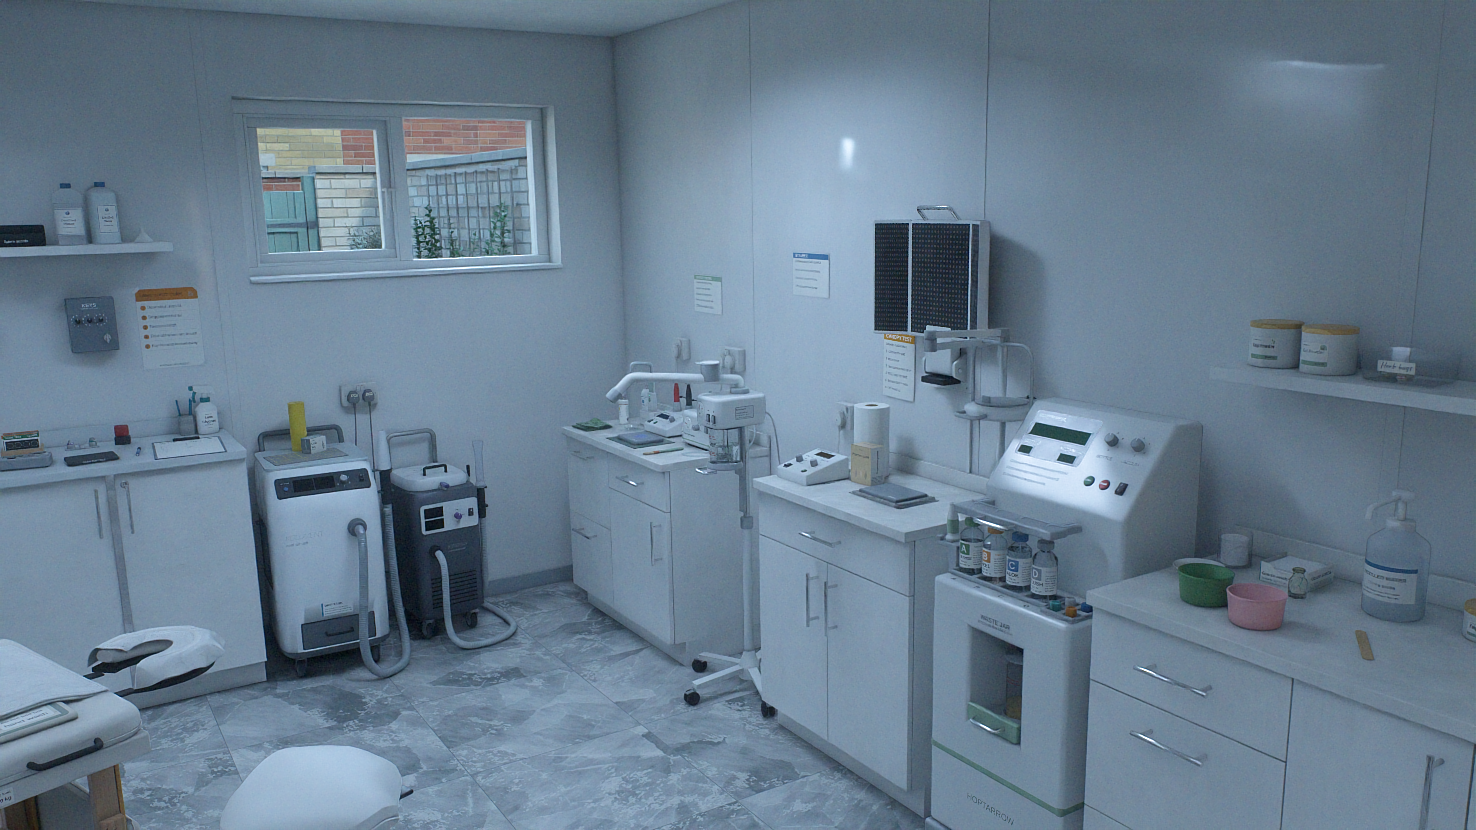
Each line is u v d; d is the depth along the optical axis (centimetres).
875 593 319.6
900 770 319.7
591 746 370.3
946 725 289.2
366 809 235.0
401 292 472.3
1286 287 252.6
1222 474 271.9
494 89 480.0
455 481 460.6
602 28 479.5
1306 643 213.3
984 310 316.5
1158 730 234.5
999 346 317.0
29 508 370.8
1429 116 223.1
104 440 420.7
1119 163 286.0
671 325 491.7
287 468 419.3
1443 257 224.2
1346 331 229.7
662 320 498.0
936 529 308.6
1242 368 243.9
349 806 236.4
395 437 480.4
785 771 351.9
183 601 400.5
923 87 342.3
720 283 453.0
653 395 480.5
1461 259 221.5
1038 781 263.8
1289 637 216.3
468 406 495.6
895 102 353.6
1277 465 259.6
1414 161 226.4
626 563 450.7
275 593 420.9
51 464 384.0
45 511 373.4
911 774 319.0
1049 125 303.4
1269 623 219.1
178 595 399.3
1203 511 277.6
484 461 503.5
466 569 462.4
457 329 487.6
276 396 452.2
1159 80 273.4
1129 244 286.4
